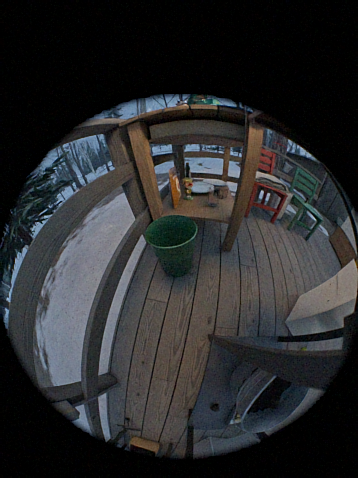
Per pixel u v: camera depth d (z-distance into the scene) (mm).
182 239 667
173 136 205
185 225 562
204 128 153
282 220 994
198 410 234
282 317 530
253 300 613
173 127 160
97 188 225
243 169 271
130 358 505
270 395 141
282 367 53
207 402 255
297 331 402
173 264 561
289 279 641
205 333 560
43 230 103
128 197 501
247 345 154
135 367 479
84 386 176
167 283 709
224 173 800
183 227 582
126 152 249
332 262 639
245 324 555
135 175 375
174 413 312
